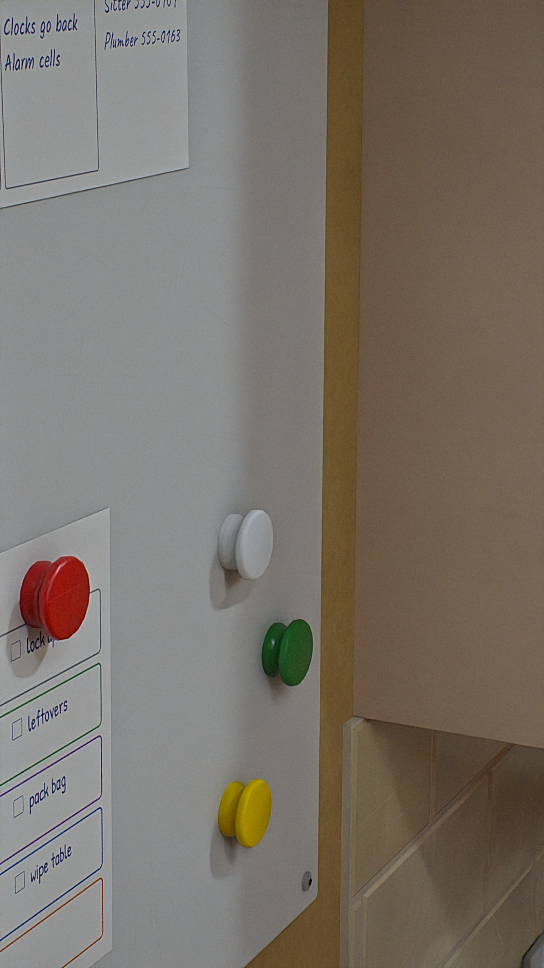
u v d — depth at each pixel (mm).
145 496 653
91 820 643
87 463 617
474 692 830
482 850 1021
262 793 734
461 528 816
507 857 1061
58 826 625
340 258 792
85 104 592
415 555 828
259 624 742
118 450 633
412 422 815
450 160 784
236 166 684
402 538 828
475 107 775
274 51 701
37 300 581
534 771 1087
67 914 636
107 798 651
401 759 902
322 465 779
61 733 620
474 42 769
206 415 685
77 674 625
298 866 801
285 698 771
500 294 787
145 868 682
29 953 618
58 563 588
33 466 589
